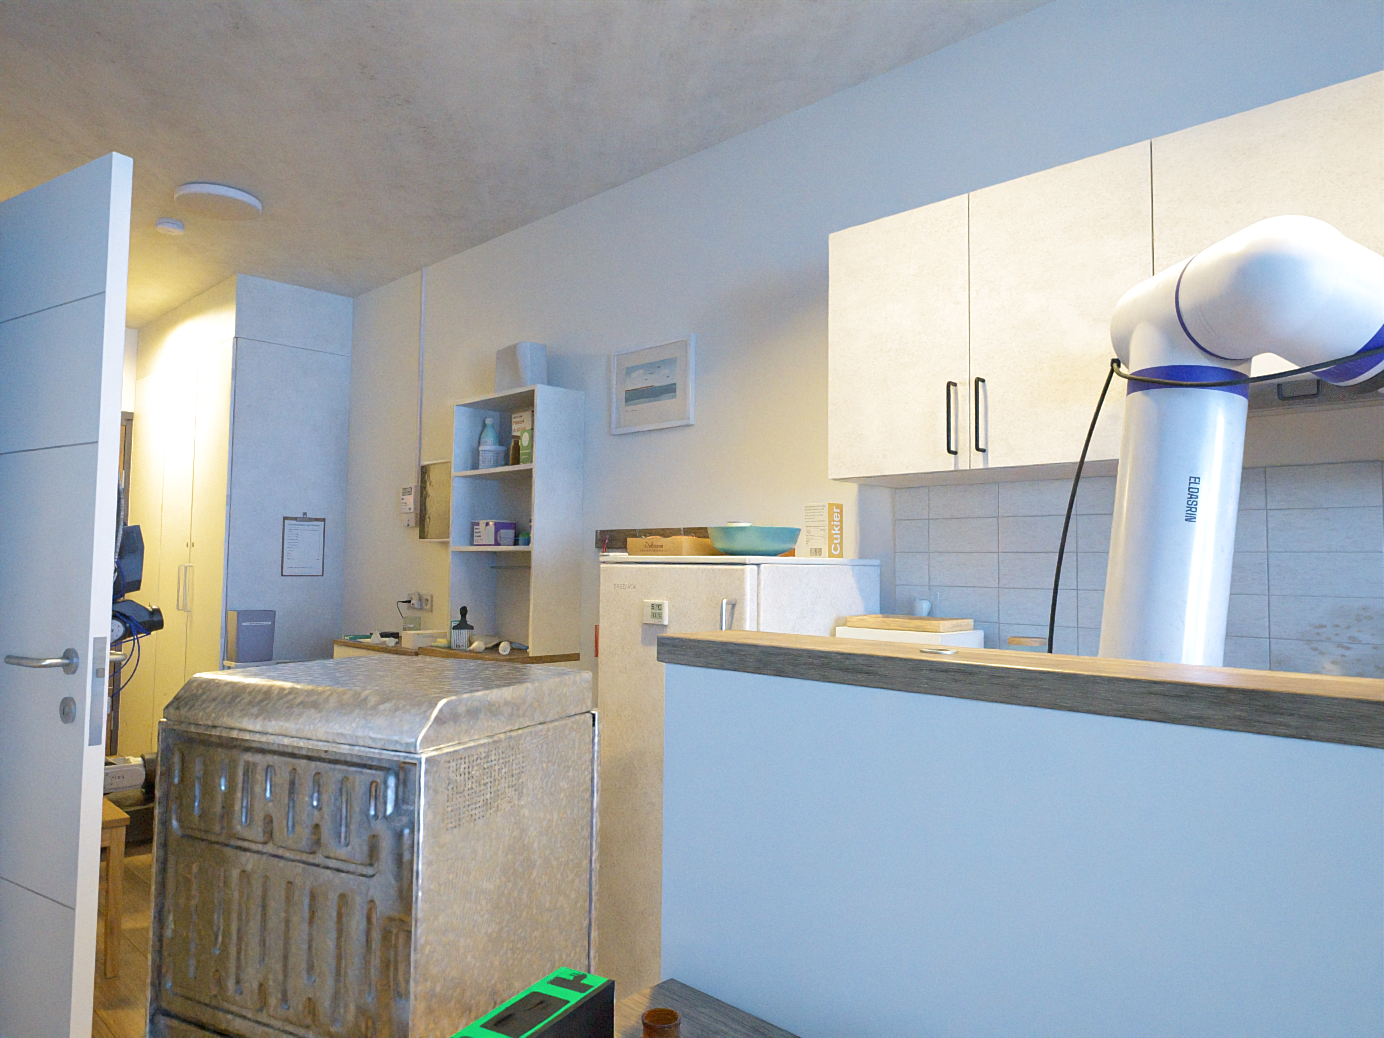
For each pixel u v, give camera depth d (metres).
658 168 3.414
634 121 3.054
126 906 3.268
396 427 4.730
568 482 3.585
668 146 3.234
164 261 4.555
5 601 2.008
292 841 1.802
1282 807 0.591
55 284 1.962
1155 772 0.645
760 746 0.896
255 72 2.777
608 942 2.483
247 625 4.555
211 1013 1.878
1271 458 1.988
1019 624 2.358
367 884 1.709
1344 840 0.568
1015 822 0.714
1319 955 0.574
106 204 1.860
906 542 2.599
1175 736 0.637
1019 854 0.710
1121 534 1.095
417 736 1.674
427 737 1.688
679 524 3.249
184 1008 1.915
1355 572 1.868
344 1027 1.714
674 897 0.967
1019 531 2.369
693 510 3.204
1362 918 0.559
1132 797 0.655
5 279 2.097
